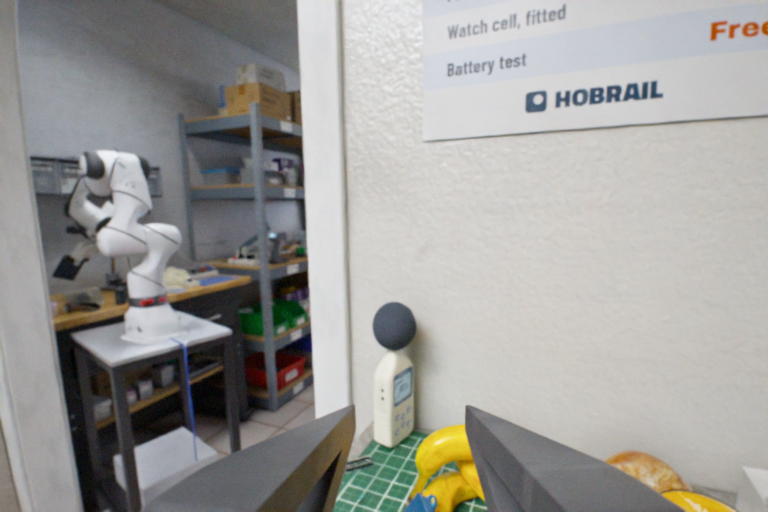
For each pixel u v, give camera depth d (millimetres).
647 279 473
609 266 488
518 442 96
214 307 2042
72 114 1858
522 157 510
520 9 484
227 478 76
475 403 584
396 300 611
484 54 508
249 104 2253
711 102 422
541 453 89
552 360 531
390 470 513
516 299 539
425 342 602
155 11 2210
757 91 405
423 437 586
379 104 577
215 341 1381
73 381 1474
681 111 434
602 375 509
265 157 3097
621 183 470
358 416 671
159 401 2249
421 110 554
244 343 2426
